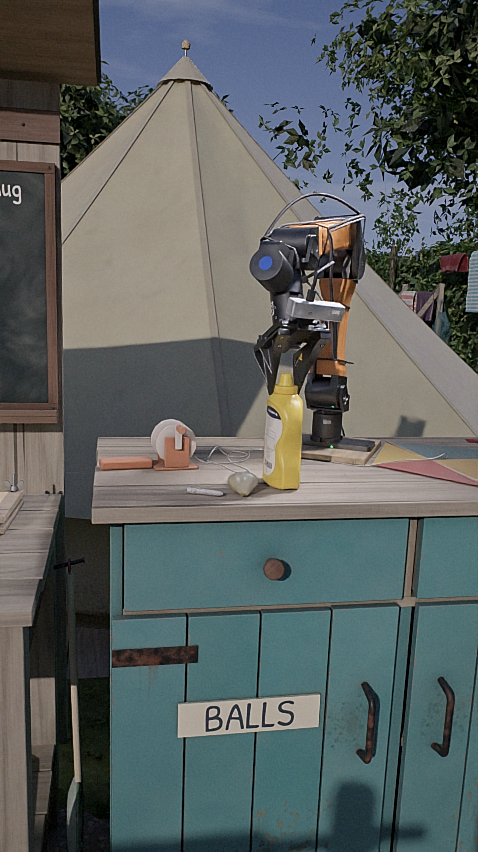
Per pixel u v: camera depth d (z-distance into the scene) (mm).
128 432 2505
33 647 1491
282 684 1160
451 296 7451
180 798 1169
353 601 1156
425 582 1172
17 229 1380
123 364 2719
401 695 1228
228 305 2904
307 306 1060
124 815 1157
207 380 2617
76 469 2423
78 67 1332
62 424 1489
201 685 1135
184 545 1084
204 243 3077
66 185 3666
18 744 1014
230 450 1440
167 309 2881
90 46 1260
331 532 1123
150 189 3369
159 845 1180
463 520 1161
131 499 1078
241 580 1113
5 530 1244
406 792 1247
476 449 1517
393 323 3491
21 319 1415
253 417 2559
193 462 1328
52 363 1439
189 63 3853
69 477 2405
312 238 1161
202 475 1236
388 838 1285
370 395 2886
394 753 1250
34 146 1372
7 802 1029
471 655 1214
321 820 1227
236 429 2487
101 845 1546
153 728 1135
